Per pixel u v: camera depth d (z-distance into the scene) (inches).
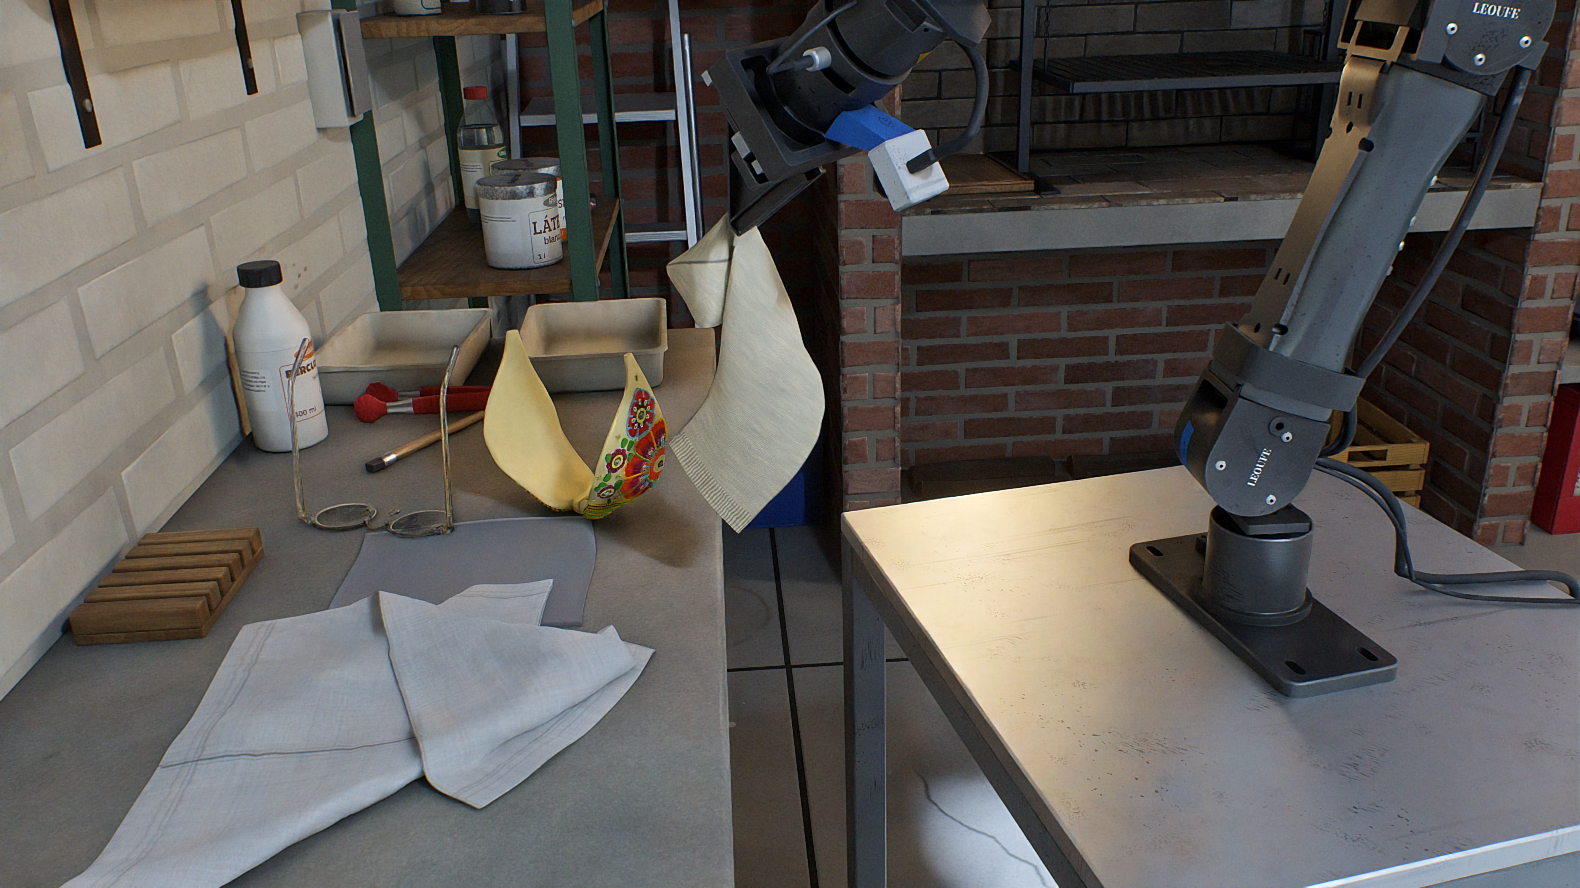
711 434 32.46
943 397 124.80
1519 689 27.86
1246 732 26.69
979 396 125.04
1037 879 71.64
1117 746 26.37
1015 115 114.87
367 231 65.35
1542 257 98.07
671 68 113.04
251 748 28.14
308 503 41.46
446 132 86.05
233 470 44.36
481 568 36.61
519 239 68.63
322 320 57.44
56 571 33.70
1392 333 27.61
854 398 98.62
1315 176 27.87
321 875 24.61
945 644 30.40
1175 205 94.53
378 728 28.92
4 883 24.68
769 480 32.21
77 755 28.61
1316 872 22.68
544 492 39.65
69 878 24.75
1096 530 35.94
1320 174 27.68
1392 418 115.37
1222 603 30.50
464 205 87.70
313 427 46.02
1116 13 112.13
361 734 28.72
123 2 39.33
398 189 72.27
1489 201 96.07
